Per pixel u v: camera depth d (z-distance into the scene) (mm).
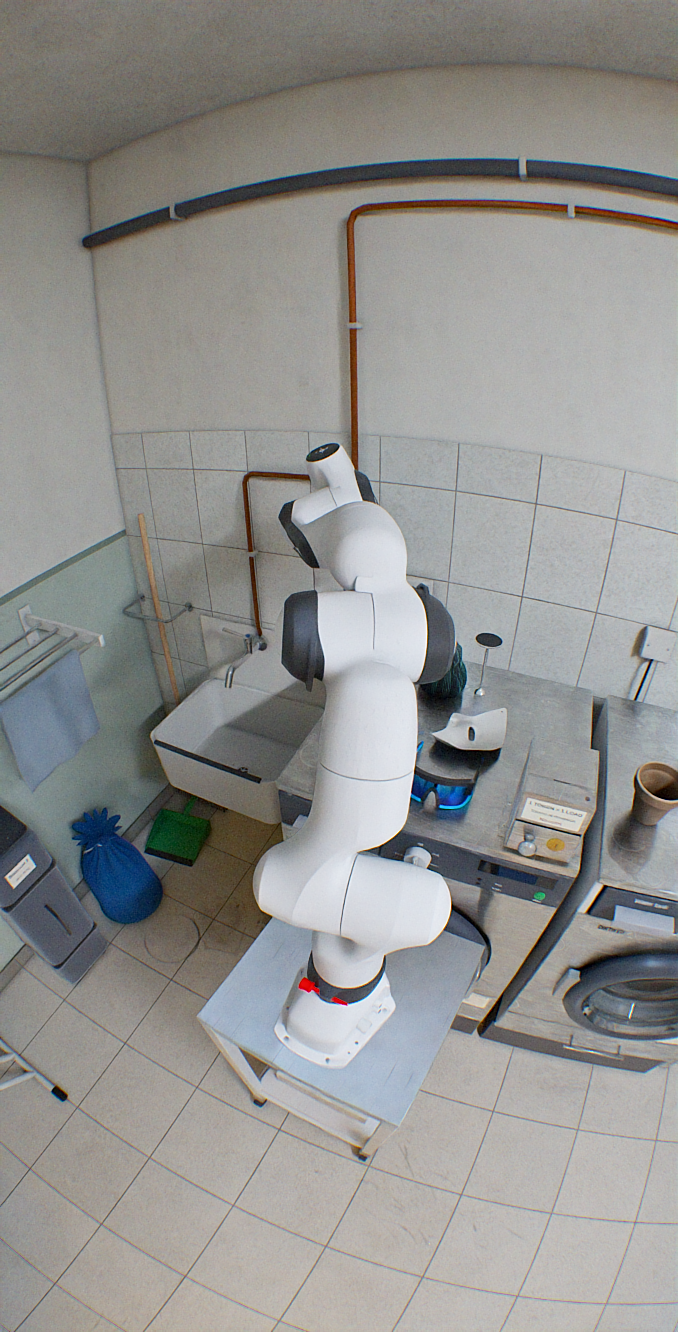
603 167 623
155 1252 817
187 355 1324
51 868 1394
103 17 363
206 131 898
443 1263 786
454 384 1087
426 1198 980
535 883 884
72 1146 1084
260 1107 1264
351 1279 768
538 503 1144
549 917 926
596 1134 1054
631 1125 1045
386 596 609
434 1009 774
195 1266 792
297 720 1860
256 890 622
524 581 1263
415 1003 787
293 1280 769
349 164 860
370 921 573
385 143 799
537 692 1263
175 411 1444
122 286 1267
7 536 1335
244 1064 985
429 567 1365
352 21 469
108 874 1703
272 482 1433
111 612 1818
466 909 1022
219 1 382
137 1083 1307
